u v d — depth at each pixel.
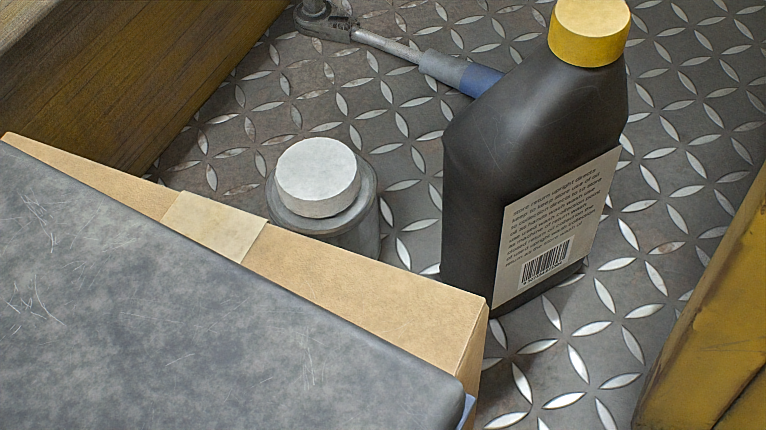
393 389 0.271
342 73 0.694
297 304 0.294
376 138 0.647
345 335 0.285
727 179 0.605
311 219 0.513
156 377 0.279
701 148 0.624
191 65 0.639
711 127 0.636
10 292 0.303
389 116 0.661
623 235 0.579
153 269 0.306
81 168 0.394
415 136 0.647
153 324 0.291
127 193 0.383
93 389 0.277
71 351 0.286
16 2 0.484
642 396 0.479
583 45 0.386
